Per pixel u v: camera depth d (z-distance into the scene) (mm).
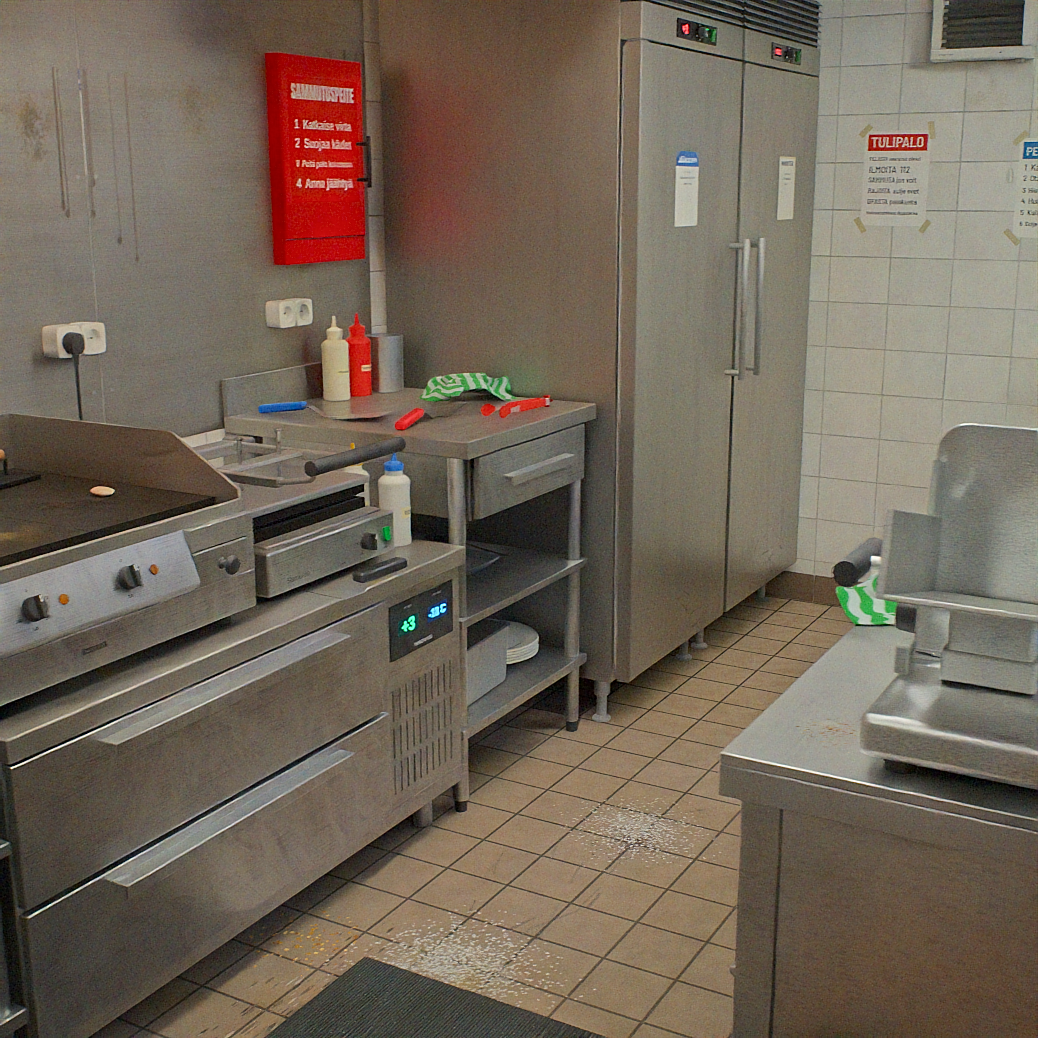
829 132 4424
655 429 3568
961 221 4278
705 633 4460
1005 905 1203
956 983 1242
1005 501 1333
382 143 3650
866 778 1245
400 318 3740
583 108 3339
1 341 2692
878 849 1253
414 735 2925
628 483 3495
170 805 2255
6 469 2585
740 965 1354
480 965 2562
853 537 4673
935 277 4354
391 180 3661
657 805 3223
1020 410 4309
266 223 3332
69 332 2775
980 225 4252
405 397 3563
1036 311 4223
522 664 3547
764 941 1334
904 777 1246
